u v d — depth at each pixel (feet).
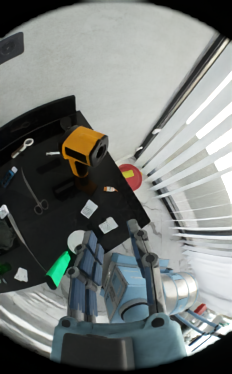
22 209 0.817
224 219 5.272
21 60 0.264
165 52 0.672
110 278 2.504
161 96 1.750
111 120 1.890
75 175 1.022
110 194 1.041
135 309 1.142
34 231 0.794
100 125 1.871
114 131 2.303
